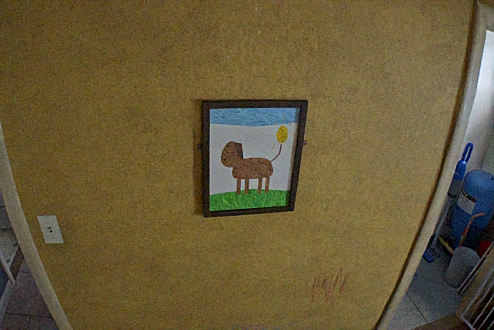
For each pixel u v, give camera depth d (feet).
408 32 2.990
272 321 4.614
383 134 3.486
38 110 2.648
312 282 4.363
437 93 3.384
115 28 2.497
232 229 3.667
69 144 2.862
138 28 2.541
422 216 4.240
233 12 2.636
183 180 3.271
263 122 3.129
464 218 8.146
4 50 2.310
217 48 2.755
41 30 2.336
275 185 3.480
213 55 2.776
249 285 4.143
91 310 3.879
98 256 3.498
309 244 4.008
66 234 3.288
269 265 4.040
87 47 2.513
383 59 3.082
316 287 4.430
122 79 2.708
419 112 3.451
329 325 4.989
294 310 4.587
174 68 2.761
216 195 3.396
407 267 4.628
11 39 2.287
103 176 3.079
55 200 3.083
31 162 2.848
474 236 8.088
